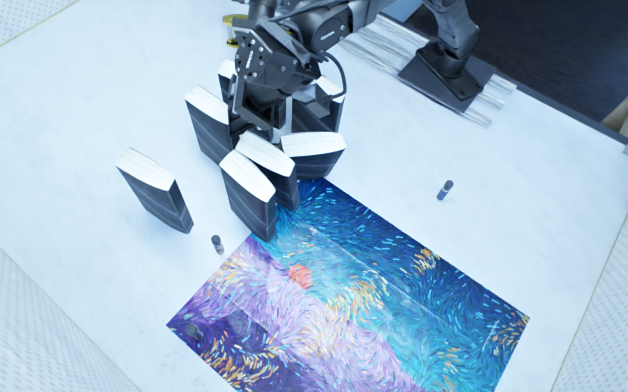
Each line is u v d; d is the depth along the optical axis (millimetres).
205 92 768
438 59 1026
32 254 785
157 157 901
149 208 801
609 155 941
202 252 798
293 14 570
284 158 697
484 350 724
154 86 1001
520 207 868
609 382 575
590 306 757
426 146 938
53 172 875
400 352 718
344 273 786
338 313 748
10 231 806
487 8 2284
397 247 815
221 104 755
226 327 730
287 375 695
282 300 757
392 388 689
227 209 845
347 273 786
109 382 575
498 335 737
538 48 2137
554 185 897
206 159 903
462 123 974
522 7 2297
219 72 794
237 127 732
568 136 965
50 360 464
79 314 733
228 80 796
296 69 598
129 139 923
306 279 778
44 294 737
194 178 878
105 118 949
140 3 1150
